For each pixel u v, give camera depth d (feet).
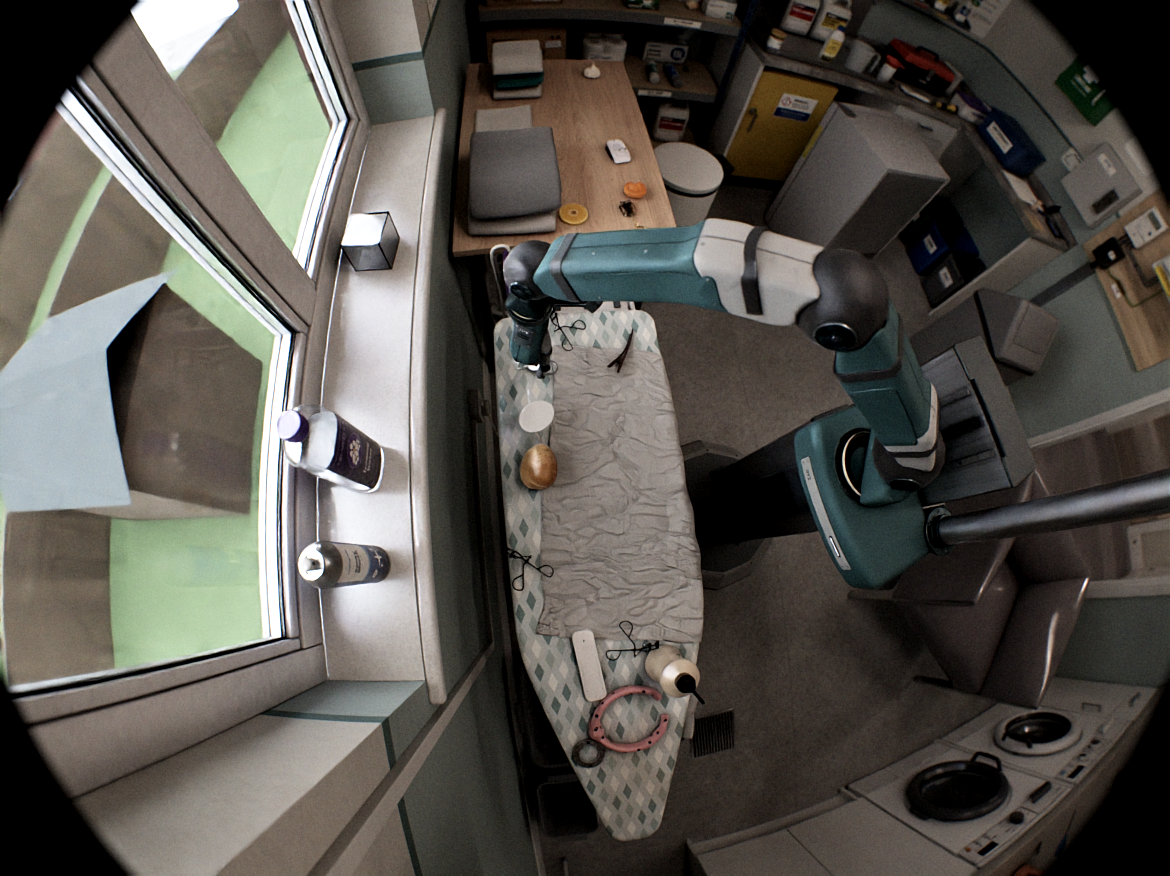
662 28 5.435
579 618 2.542
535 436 2.813
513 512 2.678
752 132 6.045
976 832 2.719
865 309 1.067
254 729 1.062
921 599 4.147
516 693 4.931
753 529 4.443
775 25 4.740
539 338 2.106
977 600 3.363
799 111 5.529
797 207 6.272
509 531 2.649
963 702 5.284
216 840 0.463
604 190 3.619
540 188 3.075
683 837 4.575
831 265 1.095
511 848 2.869
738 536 4.837
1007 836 2.381
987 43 4.384
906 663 5.425
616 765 2.318
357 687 1.696
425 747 1.502
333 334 2.248
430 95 2.598
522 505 2.694
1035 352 4.415
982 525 1.716
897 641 5.510
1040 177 4.663
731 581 4.926
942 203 7.084
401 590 1.946
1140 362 3.573
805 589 5.623
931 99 5.044
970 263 6.669
